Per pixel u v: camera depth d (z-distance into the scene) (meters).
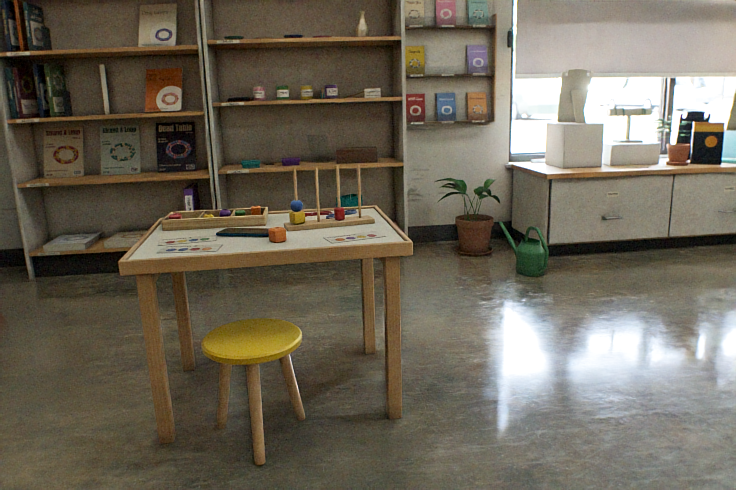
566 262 3.021
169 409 1.480
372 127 3.315
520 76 3.397
